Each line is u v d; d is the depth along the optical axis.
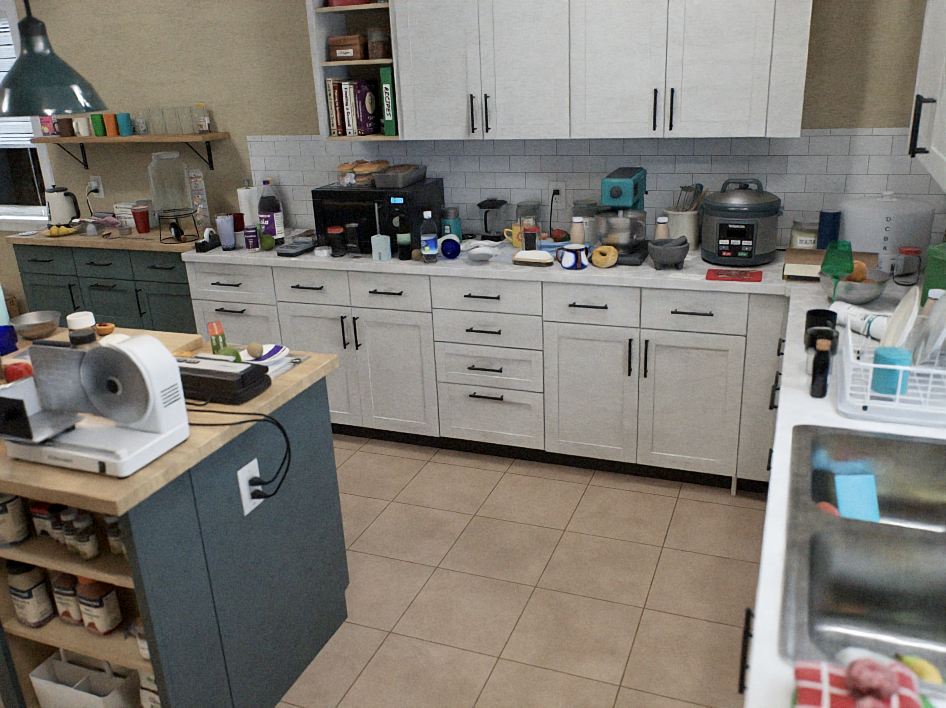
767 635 1.213
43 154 4.854
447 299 3.489
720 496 3.350
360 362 3.768
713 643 2.532
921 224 3.277
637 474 3.539
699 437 3.287
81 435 1.878
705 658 2.472
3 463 1.874
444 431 3.726
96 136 4.466
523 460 3.726
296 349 3.890
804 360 2.244
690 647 2.520
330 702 2.373
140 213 4.404
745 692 2.335
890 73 3.148
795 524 1.480
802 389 2.059
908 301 2.095
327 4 3.728
